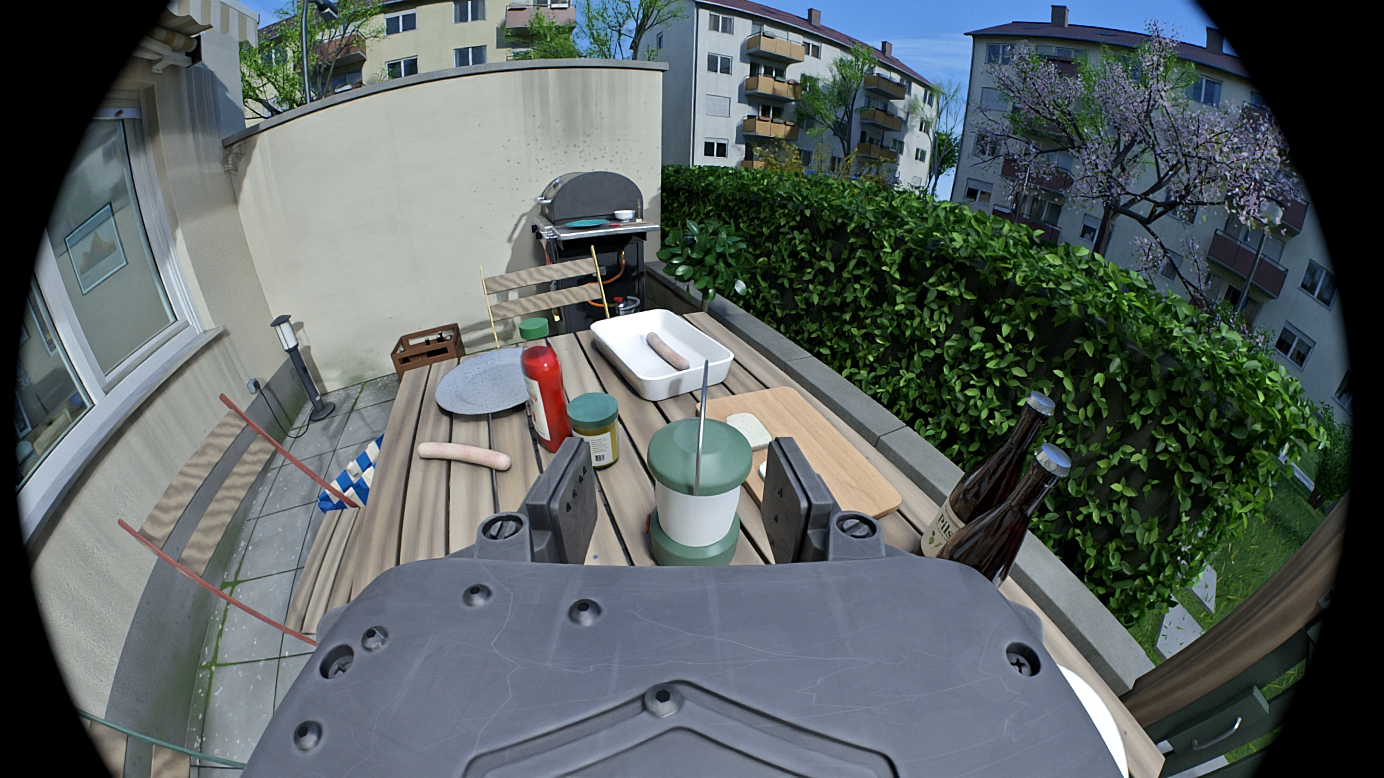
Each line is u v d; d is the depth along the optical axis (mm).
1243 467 305
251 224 1251
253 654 732
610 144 2035
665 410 675
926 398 1166
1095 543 664
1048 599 630
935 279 969
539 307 1235
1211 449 360
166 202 619
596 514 128
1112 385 601
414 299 2071
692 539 378
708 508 348
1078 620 563
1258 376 224
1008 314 811
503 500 499
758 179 1673
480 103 1571
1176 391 444
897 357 1262
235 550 1029
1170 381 449
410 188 1682
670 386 681
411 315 2117
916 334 1151
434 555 418
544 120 1788
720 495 344
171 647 504
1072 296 611
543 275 1226
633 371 673
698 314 1038
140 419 592
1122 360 555
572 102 1782
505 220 2063
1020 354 833
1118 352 565
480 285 2230
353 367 2088
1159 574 482
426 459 555
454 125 1584
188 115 547
